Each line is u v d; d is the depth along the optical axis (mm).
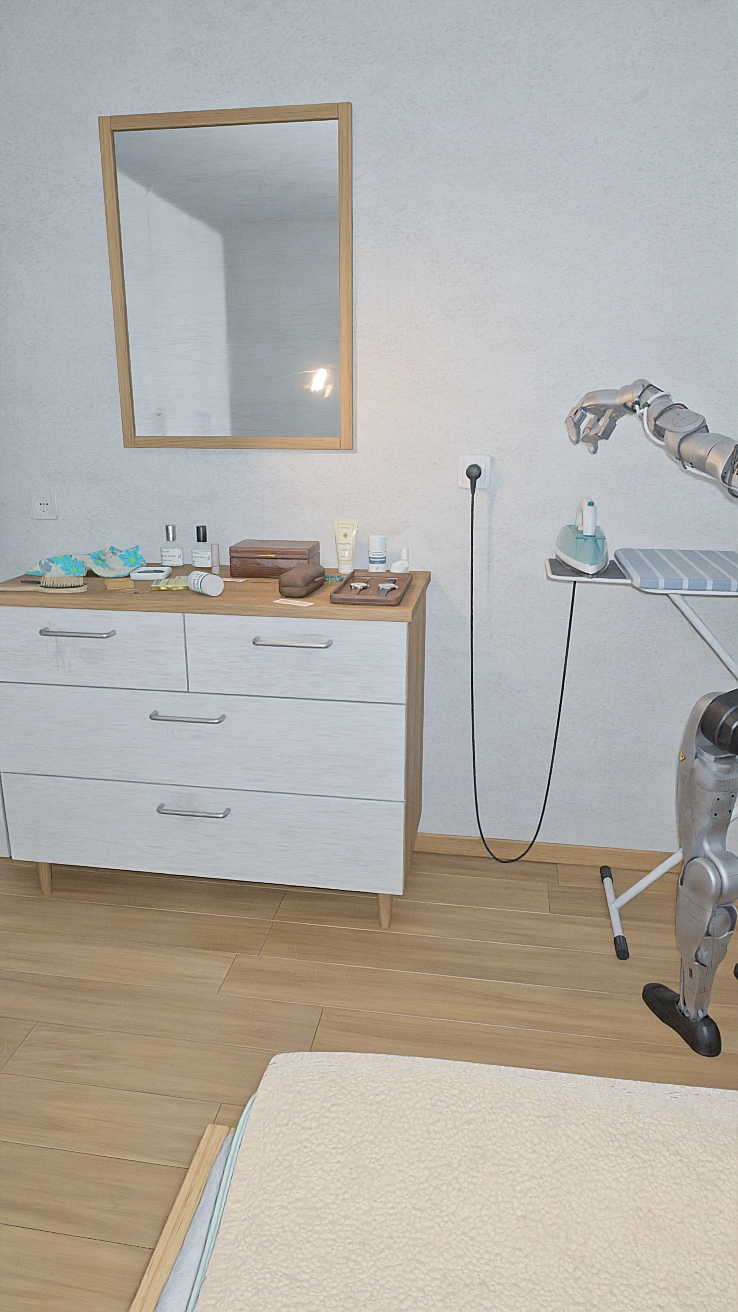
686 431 1486
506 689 2206
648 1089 697
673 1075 1576
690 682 2122
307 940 1975
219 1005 1760
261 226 1975
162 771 1946
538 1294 569
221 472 2168
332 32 1850
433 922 2045
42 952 1931
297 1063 732
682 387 1935
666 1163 630
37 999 1778
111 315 2102
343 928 2021
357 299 1997
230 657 1838
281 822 1933
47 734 1969
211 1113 1490
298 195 1943
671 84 1775
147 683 1889
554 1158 640
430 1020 1717
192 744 1914
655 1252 587
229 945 1957
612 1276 577
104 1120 1475
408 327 1995
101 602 1834
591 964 1890
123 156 1981
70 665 1908
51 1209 1311
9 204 2067
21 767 2007
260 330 2041
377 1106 687
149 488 2212
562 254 1899
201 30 1891
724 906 1607
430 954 1925
